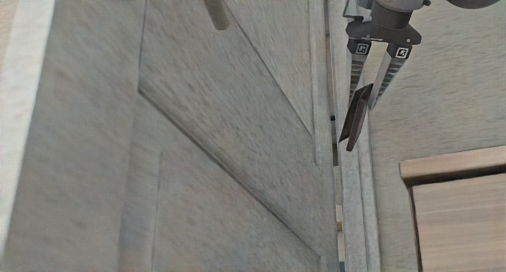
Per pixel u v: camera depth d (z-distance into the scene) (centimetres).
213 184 62.3
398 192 116.4
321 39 133.4
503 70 117.4
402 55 93.5
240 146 70.1
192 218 55.0
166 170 51.4
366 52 92.3
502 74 117.2
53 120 37.2
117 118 44.5
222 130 65.3
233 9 76.3
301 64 110.4
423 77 124.6
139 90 50.2
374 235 113.1
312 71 121.6
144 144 49.7
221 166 65.7
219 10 53.1
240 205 69.2
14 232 32.5
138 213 47.0
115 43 45.9
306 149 107.5
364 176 119.2
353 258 114.1
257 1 87.9
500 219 59.4
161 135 52.9
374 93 99.1
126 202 46.0
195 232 55.1
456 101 119.1
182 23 59.2
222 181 65.7
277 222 83.4
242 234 66.9
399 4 84.6
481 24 123.8
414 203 64.1
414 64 126.8
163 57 53.8
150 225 48.0
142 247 46.5
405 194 115.6
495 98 115.7
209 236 58.1
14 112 35.8
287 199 86.2
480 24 123.9
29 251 33.3
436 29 128.1
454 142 115.6
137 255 45.8
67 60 39.6
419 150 118.1
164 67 53.7
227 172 67.3
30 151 34.7
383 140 122.5
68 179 37.7
